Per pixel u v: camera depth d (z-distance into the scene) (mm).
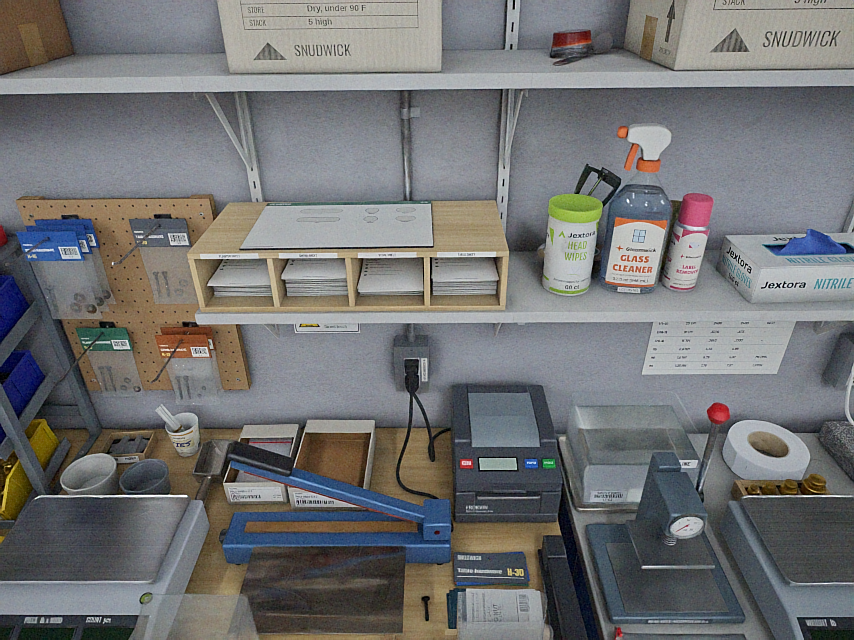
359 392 1341
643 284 977
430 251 896
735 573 1050
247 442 1323
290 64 764
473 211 1036
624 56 874
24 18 834
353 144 1050
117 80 763
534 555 1087
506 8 936
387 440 1352
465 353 1284
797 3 717
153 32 957
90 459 1237
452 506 1187
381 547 1034
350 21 736
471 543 1111
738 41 739
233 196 1101
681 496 948
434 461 1294
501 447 1140
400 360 1236
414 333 1225
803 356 1283
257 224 986
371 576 985
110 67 835
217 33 957
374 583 974
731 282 1013
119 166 1072
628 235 938
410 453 1315
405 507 1038
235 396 1349
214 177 1082
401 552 1025
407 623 978
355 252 896
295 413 1375
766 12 722
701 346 1269
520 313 943
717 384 1324
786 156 1056
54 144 1052
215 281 953
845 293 955
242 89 768
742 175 1075
